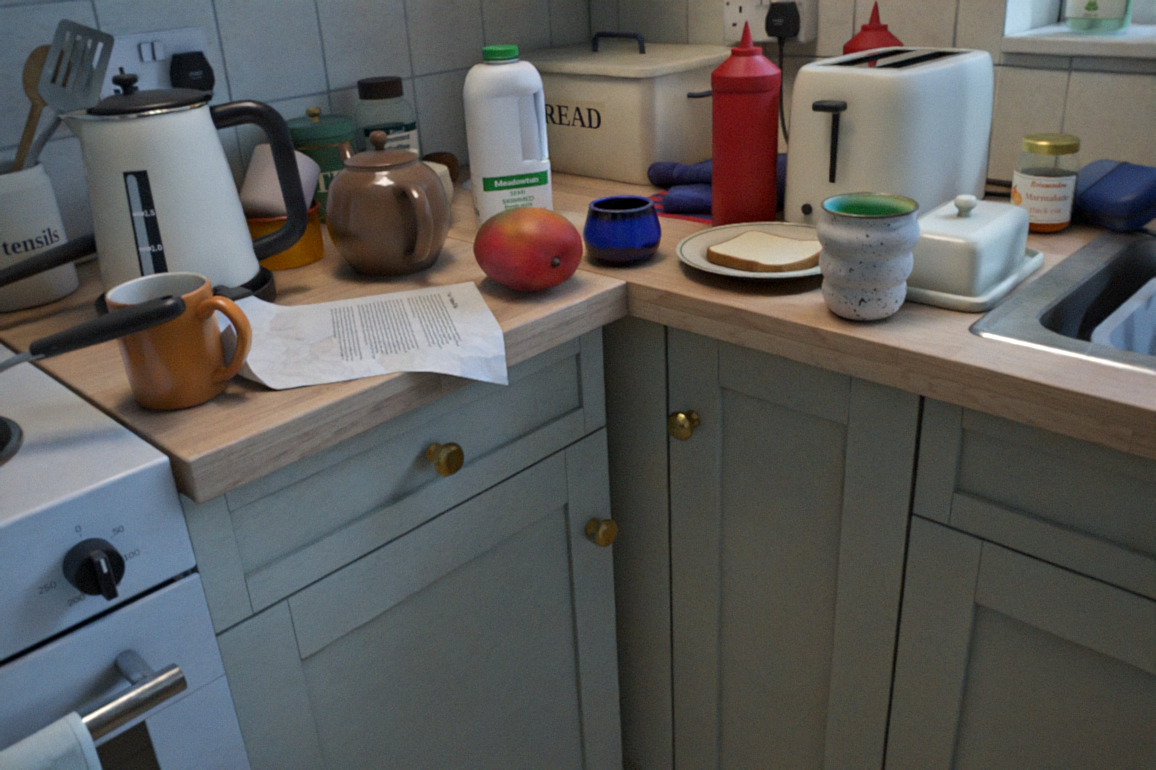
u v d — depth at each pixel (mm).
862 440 953
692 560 1184
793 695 1152
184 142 930
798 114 1099
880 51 1191
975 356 817
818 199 1111
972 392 811
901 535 958
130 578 730
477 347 903
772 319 929
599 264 1101
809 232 1110
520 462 1054
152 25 1213
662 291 1016
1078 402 751
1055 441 817
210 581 811
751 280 1014
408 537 962
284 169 1005
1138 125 1203
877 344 859
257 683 872
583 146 1482
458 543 1016
